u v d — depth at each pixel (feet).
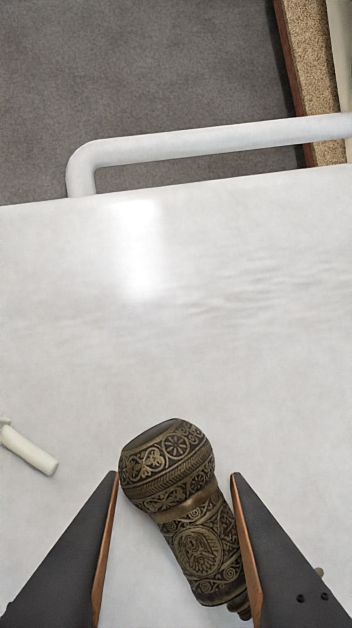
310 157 3.784
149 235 1.009
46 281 0.977
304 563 0.665
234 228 1.028
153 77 4.151
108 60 4.135
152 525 0.931
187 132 1.142
